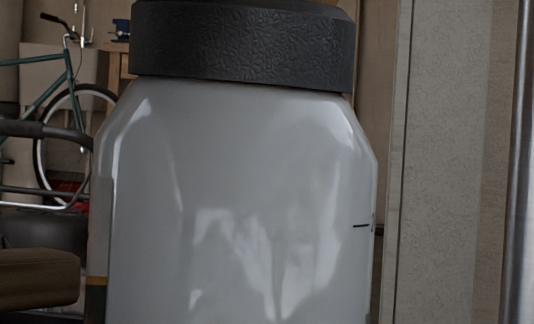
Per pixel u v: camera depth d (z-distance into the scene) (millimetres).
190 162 378
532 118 560
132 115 397
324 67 398
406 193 1934
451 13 1916
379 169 8280
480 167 1915
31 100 7889
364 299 410
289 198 380
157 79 401
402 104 1925
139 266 386
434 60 1922
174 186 379
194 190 377
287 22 388
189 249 378
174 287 380
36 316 623
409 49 1926
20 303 474
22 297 475
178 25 391
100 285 400
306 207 383
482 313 1926
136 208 387
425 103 1926
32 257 482
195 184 377
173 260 380
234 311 378
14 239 2808
